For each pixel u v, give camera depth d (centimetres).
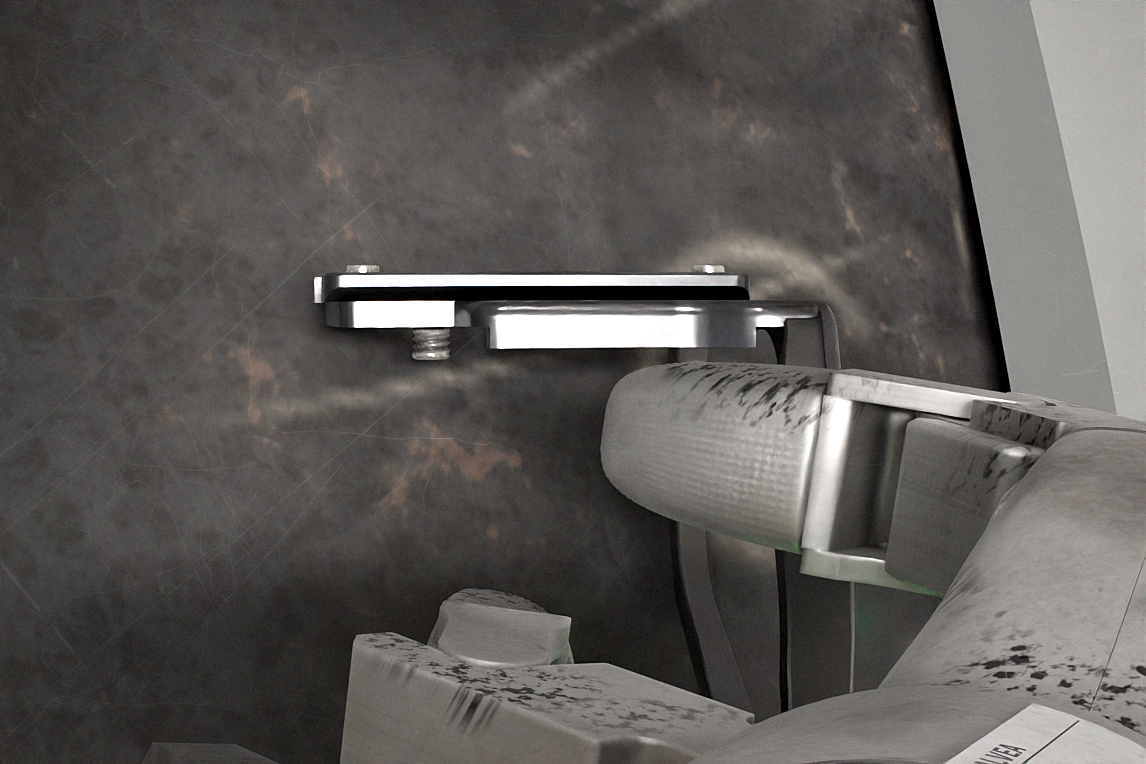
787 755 10.4
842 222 41.0
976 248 43.5
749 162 39.8
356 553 31.9
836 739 10.7
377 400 32.9
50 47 31.0
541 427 34.8
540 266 35.8
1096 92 40.3
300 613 31.0
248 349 31.7
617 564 35.0
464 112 35.8
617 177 37.5
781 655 27.5
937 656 14.1
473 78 36.1
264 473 31.3
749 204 39.5
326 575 31.4
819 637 27.3
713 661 33.2
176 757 8.6
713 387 24.2
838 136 41.7
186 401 30.8
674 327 28.7
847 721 11.2
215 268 31.8
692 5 40.2
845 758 10.1
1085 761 10.5
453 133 35.5
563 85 37.4
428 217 34.6
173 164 31.8
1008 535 15.4
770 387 23.9
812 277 40.0
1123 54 40.6
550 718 16.3
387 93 34.8
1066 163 39.8
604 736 16.0
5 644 27.9
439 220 34.8
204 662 29.7
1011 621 14.2
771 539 23.9
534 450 34.6
